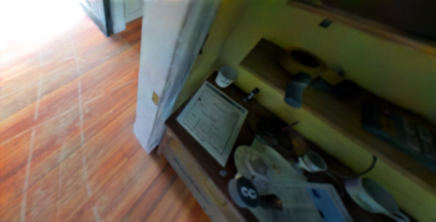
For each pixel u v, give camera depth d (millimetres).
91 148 1129
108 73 1624
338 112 439
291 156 621
